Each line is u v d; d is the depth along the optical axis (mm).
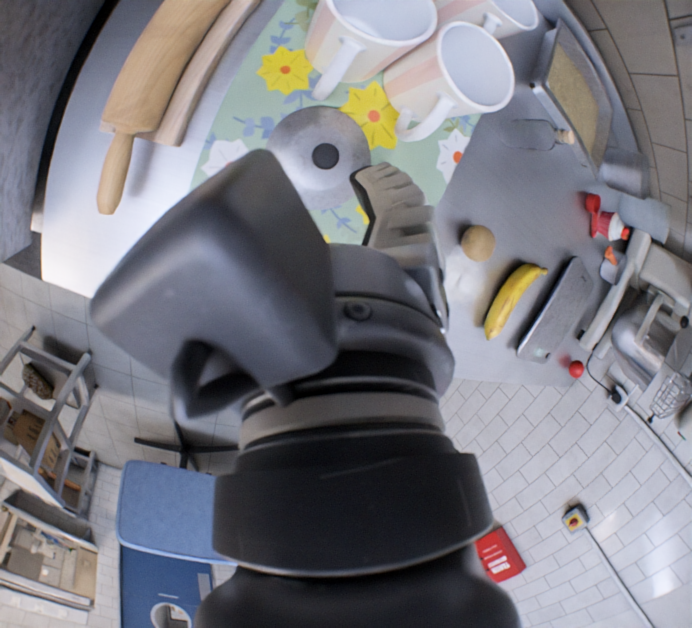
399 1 109
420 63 139
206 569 1248
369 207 84
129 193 186
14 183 91
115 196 153
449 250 320
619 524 340
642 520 256
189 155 191
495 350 466
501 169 281
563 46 175
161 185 195
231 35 135
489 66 146
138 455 1560
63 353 993
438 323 51
